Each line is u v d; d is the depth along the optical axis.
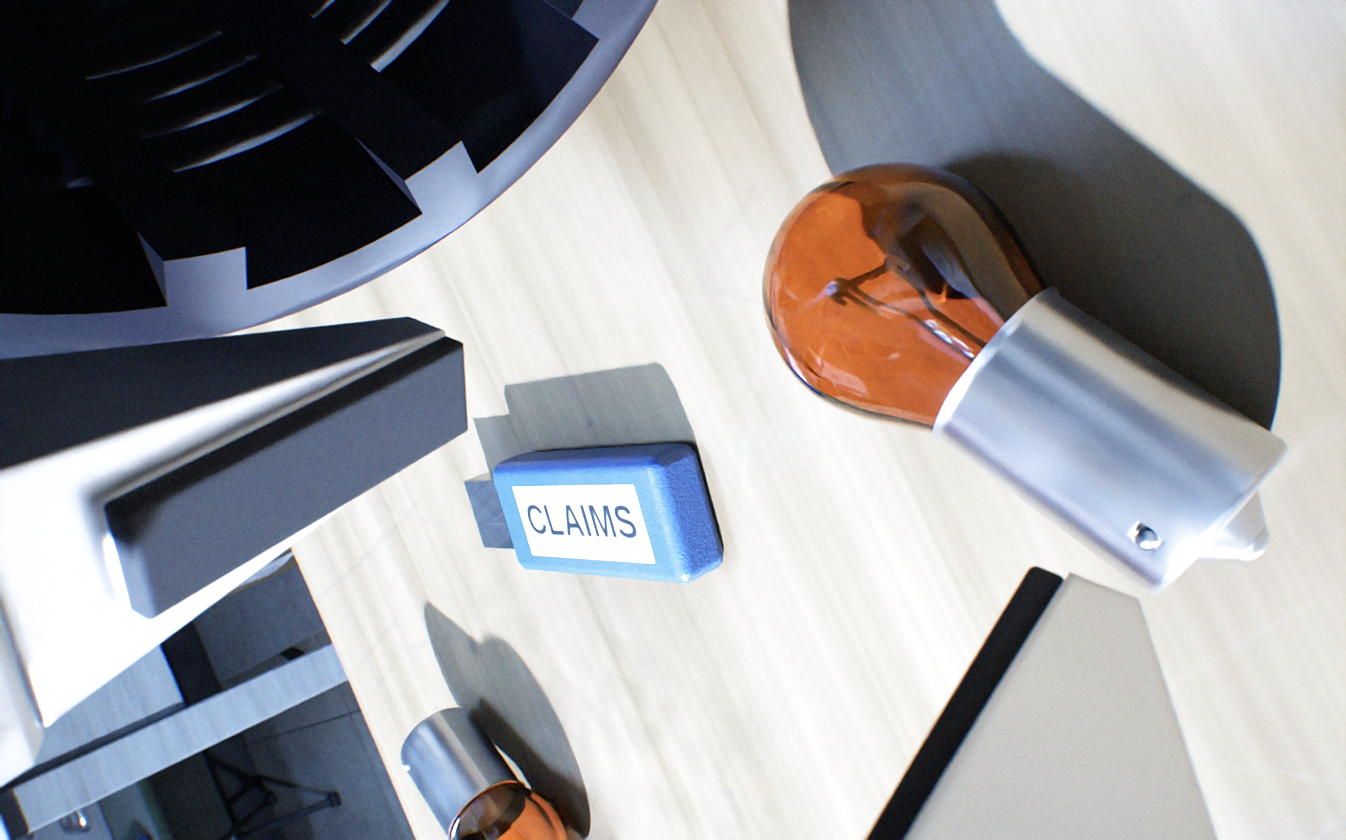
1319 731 0.095
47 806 0.919
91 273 0.100
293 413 0.070
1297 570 0.092
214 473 0.064
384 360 0.076
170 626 0.068
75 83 0.117
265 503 0.069
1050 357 0.086
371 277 0.113
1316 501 0.090
